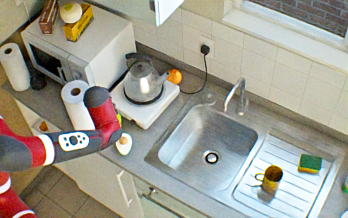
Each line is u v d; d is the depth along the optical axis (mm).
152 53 2138
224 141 1957
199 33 1847
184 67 2058
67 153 1177
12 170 1043
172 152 1886
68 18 1786
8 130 1091
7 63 1878
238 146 1933
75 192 2585
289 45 1577
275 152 1733
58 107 1947
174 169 1698
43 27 1878
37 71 2114
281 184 1625
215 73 1963
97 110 1367
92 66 1807
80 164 2153
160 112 1868
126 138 1760
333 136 1751
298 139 1764
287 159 1705
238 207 1561
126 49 2000
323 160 1685
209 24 1773
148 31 2052
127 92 1856
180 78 1993
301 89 1699
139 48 2177
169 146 1836
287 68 1671
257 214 1534
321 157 1660
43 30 1891
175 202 1699
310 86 1657
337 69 1500
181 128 1884
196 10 1776
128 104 1868
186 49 1972
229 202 1579
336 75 1537
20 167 1053
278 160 1705
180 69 2083
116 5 1508
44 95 2001
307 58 1580
